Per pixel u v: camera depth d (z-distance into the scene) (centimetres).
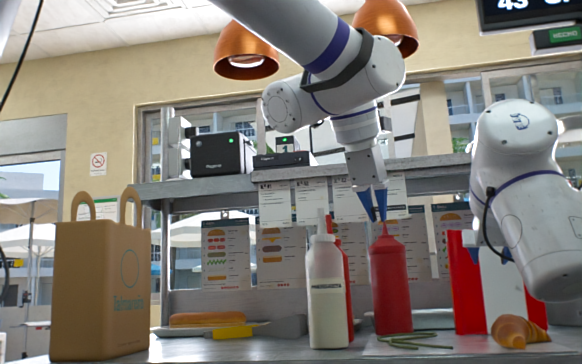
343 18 345.8
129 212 348.0
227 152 139.1
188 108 367.9
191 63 362.2
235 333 120.0
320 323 92.2
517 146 67.0
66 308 91.9
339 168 128.2
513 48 318.5
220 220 157.8
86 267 92.8
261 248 153.3
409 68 329.3
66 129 372.5
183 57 364.5
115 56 376.2
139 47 373.6
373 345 92.6
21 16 331.2
